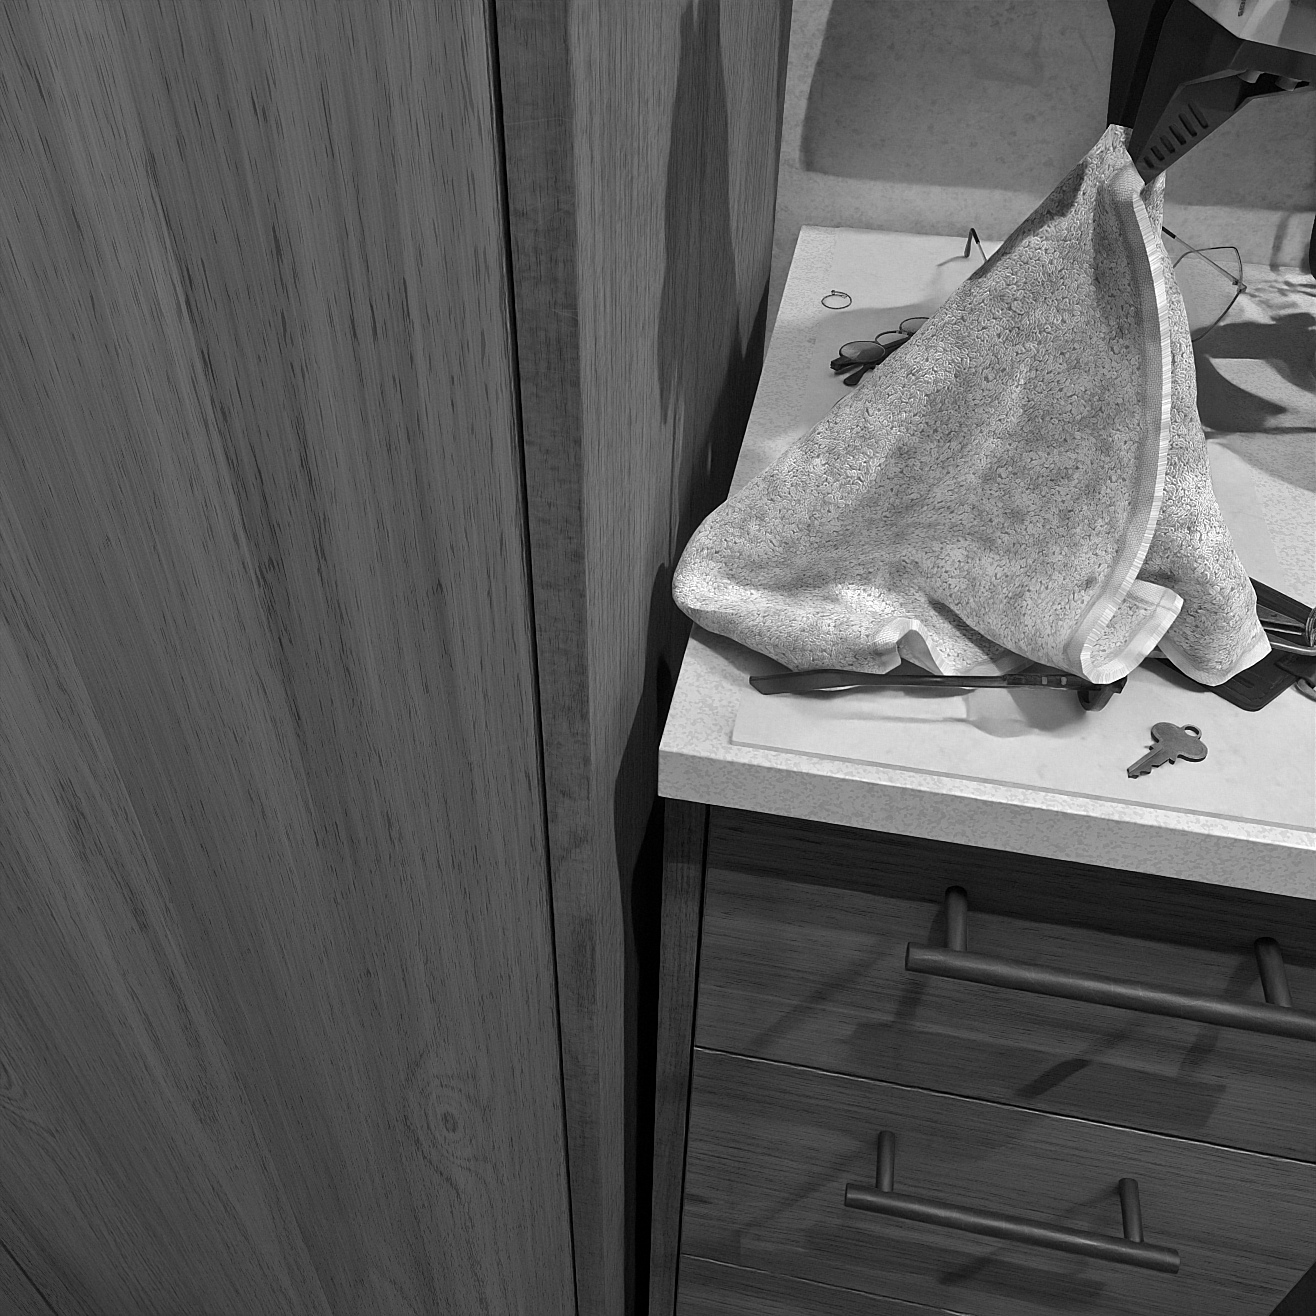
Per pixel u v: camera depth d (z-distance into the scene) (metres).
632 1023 0.704
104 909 0.580
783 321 0.766
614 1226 0.763
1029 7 0.770
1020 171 0.834
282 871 0.531
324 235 0.331
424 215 0.321
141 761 0.499
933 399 0.446
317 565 0.410
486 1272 0.775
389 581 0.408
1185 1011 0.483
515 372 0.350
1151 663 0.518
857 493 0.474
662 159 0.421
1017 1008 0.573
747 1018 0.623
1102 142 0.399
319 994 0.593
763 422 0.671
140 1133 0.740
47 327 0.368
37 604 0.450
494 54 0.295
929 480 0.470
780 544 0.499
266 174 0.323
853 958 0.573
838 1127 0.674
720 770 0.479
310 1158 0.716
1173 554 0.456
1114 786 0.463
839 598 0.530
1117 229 0.398
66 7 0.305
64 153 0.330
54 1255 0.913
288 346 0.356
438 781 0.471
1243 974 0.527
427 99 0.302
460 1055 0.604
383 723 0.455
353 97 0.305
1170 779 0.466
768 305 0.932
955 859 0.515
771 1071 0.651
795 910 0.559
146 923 0.581
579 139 0.307
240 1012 0.619
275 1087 0.666
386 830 0.497
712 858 0.546
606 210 0.347
